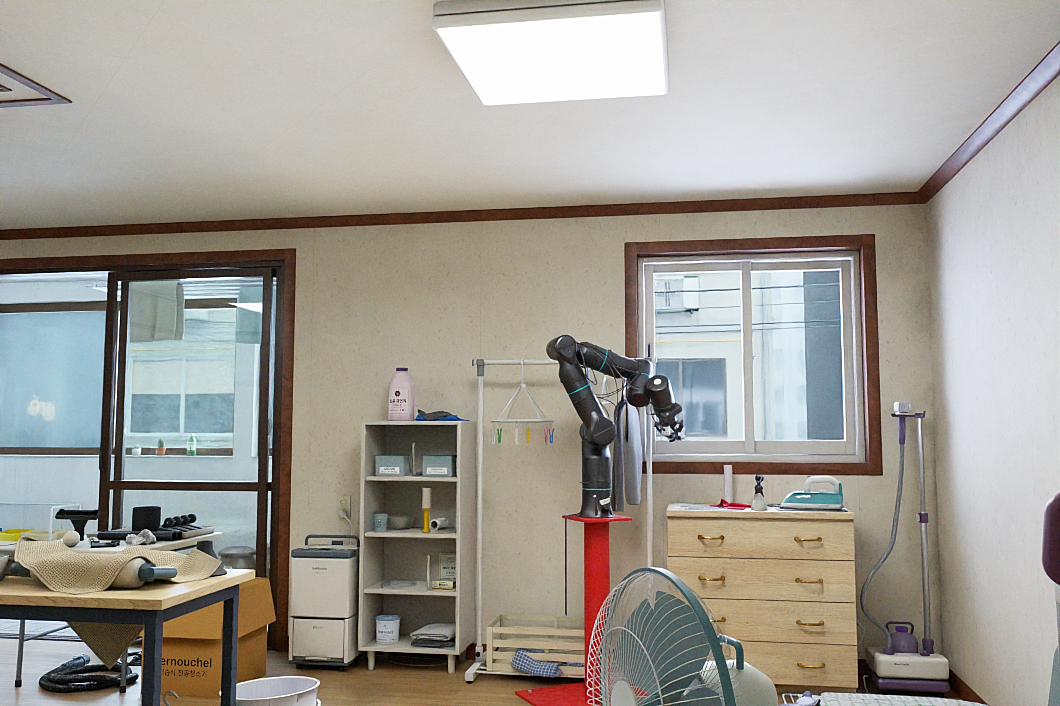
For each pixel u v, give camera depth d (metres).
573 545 4.635
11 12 2.545
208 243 5.122
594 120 3.430
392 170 4.091
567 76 2.820
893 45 2.760
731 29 2.651
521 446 4.723
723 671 1.220
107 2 2.485
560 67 2.750
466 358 4.813
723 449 4.656
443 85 3.082
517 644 4.254
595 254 4.742
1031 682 3.170
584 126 3.497
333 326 4.954
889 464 4.411
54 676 4.129
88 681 4.081
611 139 3.653
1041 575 3.064
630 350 4.662
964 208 3.858
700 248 4.644
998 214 3.437
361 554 4.480
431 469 4.503
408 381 4.645
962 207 3.886
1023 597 3.234
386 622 4.485
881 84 3.072
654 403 3.982
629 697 1.343
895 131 3.554
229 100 3.223
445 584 4.465
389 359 4.884
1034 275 3.087
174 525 4.671
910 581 4.350
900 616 4.345
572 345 3.907
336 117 3.398
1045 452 3.014
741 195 4.523
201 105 3.273
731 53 2.819
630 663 1.493
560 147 3.757
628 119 3.418
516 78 2.836
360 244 4.967
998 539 3.490
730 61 2.881
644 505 4.592
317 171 4.107
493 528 4.712
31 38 2.713
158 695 2.086
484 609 4.685
